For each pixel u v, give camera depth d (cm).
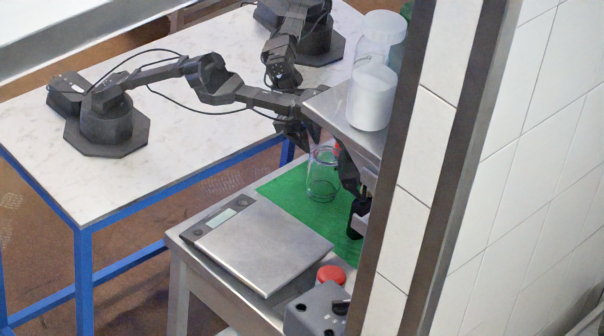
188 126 281.2
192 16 437.5
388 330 202.5
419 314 194.0
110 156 268.9
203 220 254.7
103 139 270.6
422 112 173.9
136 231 380.5
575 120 196.1
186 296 266.1
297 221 254.6
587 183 219.8
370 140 194.7
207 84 248.2
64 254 368.8
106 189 261.2
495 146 176.4
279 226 252.7
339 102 201.6
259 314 239.3
